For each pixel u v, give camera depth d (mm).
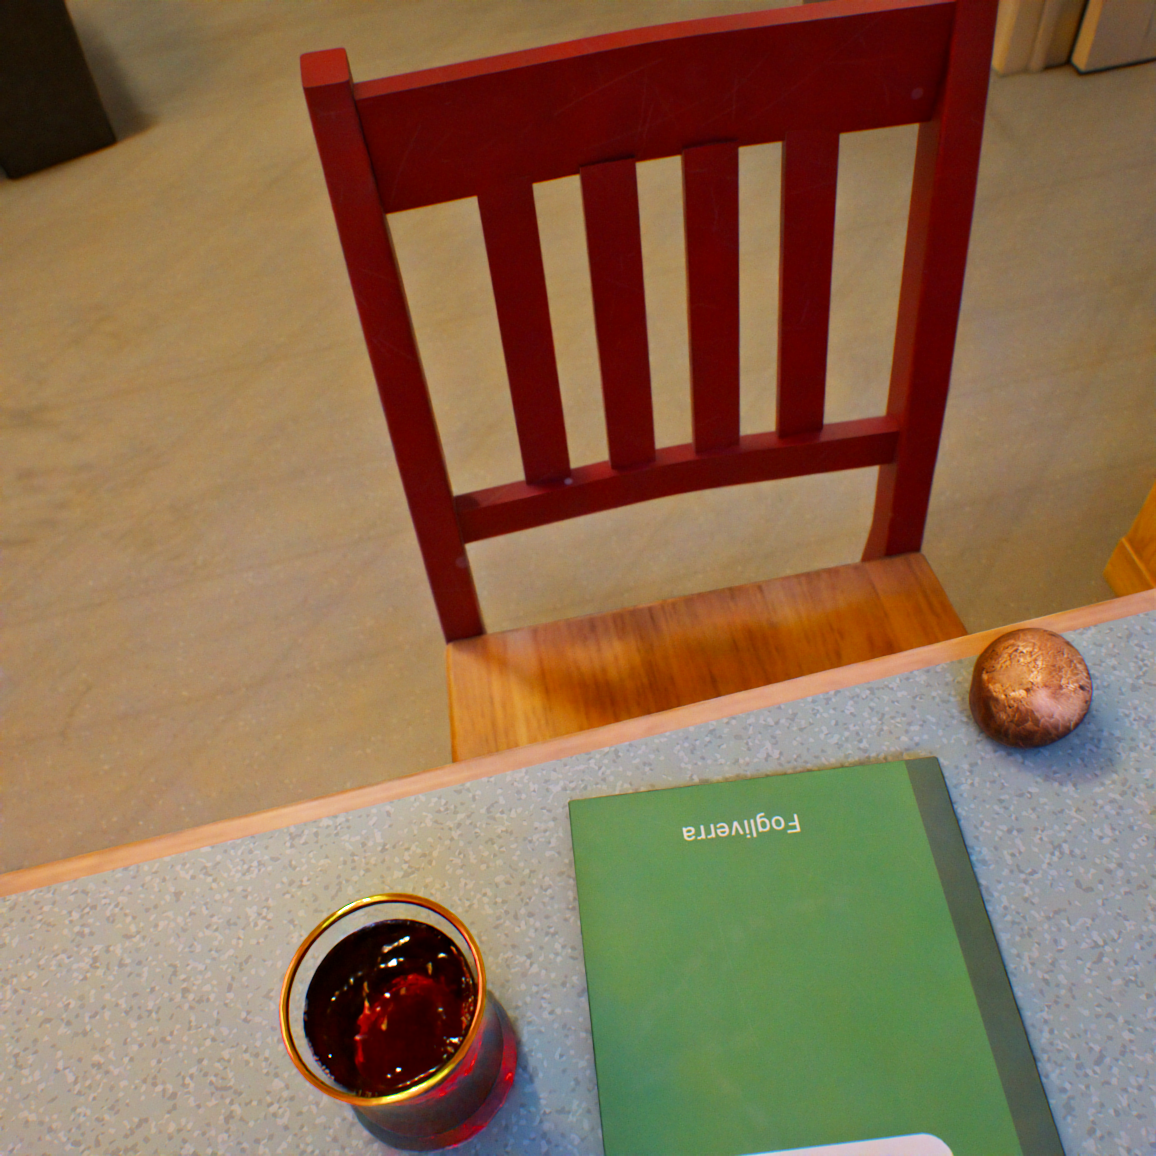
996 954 402
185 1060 409
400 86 583
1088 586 1381
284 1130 393
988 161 1895
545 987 416
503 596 1430
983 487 1484
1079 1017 397
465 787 466
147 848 460
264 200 1963
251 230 1915
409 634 1405
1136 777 449
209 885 448
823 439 790
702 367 743
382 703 1349
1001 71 2029
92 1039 415
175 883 449
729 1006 398
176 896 446
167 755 1326
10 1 1825
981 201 1834
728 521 1478
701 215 671
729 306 716
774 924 414
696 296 707
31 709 1376
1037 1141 366
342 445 1605
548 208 1898
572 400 1628
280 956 429
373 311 655
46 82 1946
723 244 687
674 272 1780
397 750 1310
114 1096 403
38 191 2023
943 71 626
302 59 586
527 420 748
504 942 427
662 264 1793
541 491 779
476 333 1726
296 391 1676
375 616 1425
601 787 462
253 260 1867
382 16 2311
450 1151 385
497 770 470
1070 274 1717
